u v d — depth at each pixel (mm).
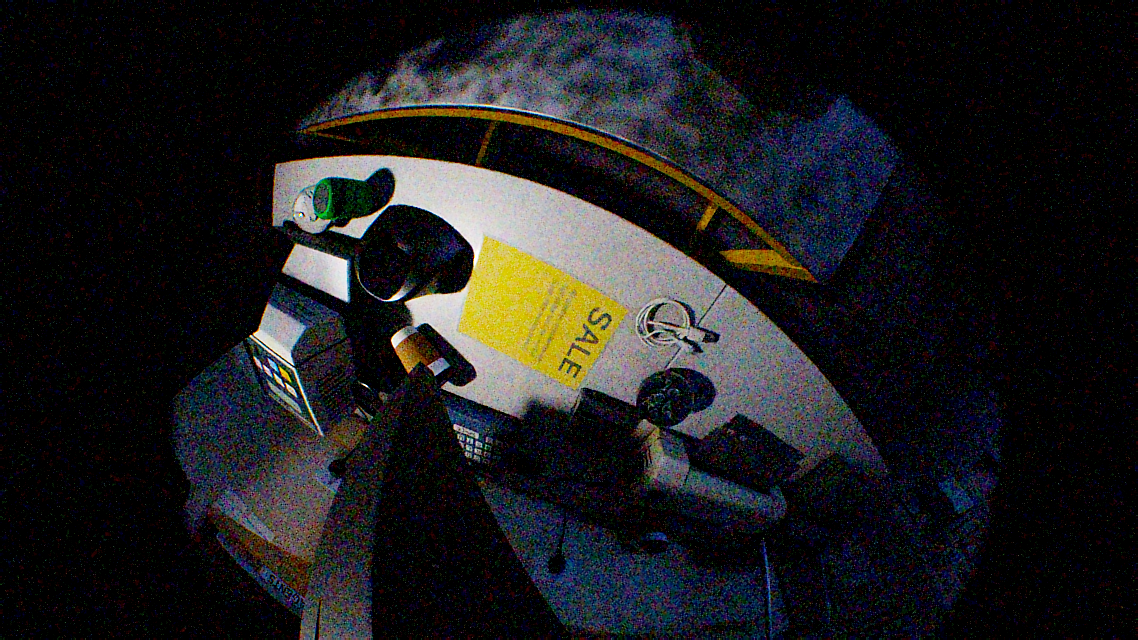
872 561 391
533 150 635
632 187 717
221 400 223
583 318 280
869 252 587
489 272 251
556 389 355
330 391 259
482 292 268
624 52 73
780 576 712
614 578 505
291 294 184
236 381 279
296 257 171
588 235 217
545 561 467
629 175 685
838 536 551
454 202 195
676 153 151
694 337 258
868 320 802
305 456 341
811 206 147
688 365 303
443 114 136
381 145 236
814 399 300
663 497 324
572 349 309
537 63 86
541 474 504
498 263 243
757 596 599
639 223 813
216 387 218
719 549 710
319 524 283
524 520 528
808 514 429
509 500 549
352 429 456
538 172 701
